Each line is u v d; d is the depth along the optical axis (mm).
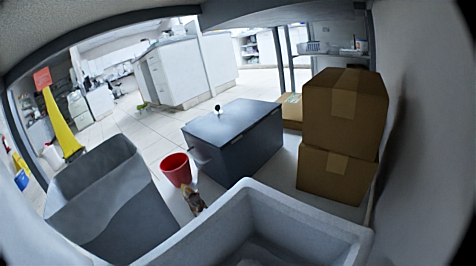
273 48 3105
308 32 1288
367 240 110
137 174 255
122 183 232
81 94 2836
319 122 305
